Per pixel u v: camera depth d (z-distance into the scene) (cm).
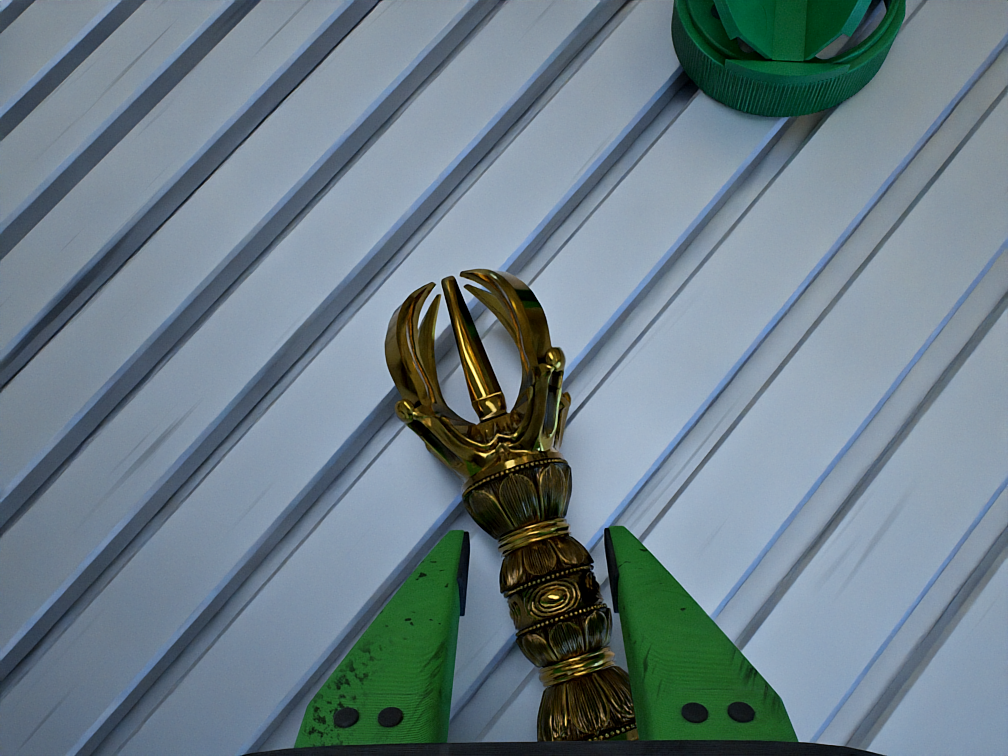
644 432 24.0
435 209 28.2
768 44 24.5
